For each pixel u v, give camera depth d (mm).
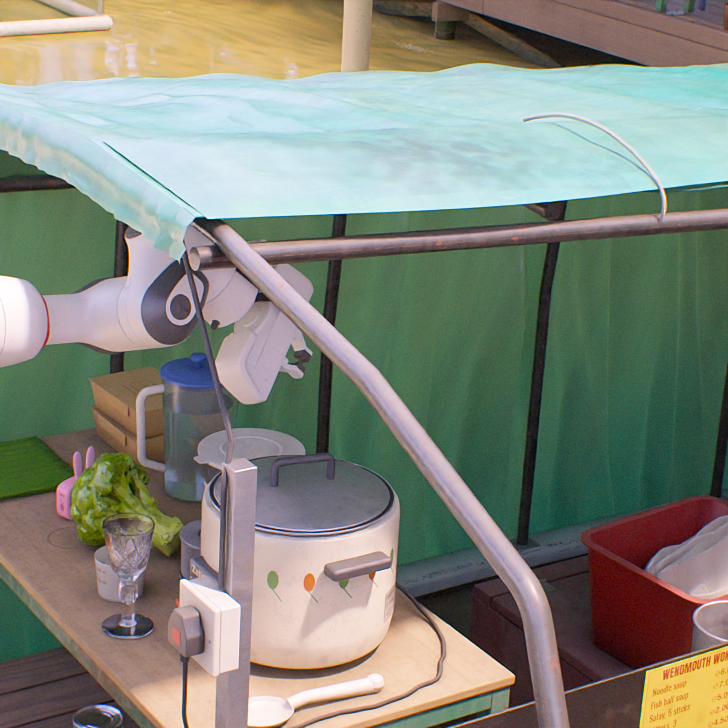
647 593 2934
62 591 2636
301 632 2410
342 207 1995
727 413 4169
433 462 1647
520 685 3189
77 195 3144
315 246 1993
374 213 3504
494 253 3698
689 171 2306
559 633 3117
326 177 2051
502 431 3883
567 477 4115
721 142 2428
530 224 2156
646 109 2666
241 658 2173
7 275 3134
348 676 2461
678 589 2875
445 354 3769
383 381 1715
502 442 3895
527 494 3934
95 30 11657
